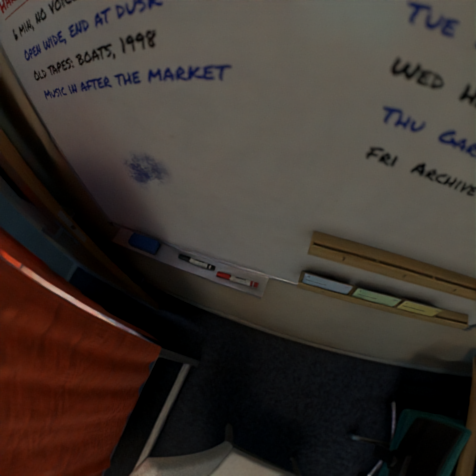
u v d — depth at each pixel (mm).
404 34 153
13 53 309
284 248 582
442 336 694
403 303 518
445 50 142
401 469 475
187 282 1243
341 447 1025
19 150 770
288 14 187
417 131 232
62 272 1900
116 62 301
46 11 221
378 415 1098
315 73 236
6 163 519
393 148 269
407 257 423
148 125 406
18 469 221
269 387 1315
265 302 1028
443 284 381
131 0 206
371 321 799
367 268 448
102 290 1776
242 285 747
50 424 328
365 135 274
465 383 1047
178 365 1433
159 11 217
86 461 442
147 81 322
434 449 405
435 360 979
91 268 1479
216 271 781
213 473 725
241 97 302
